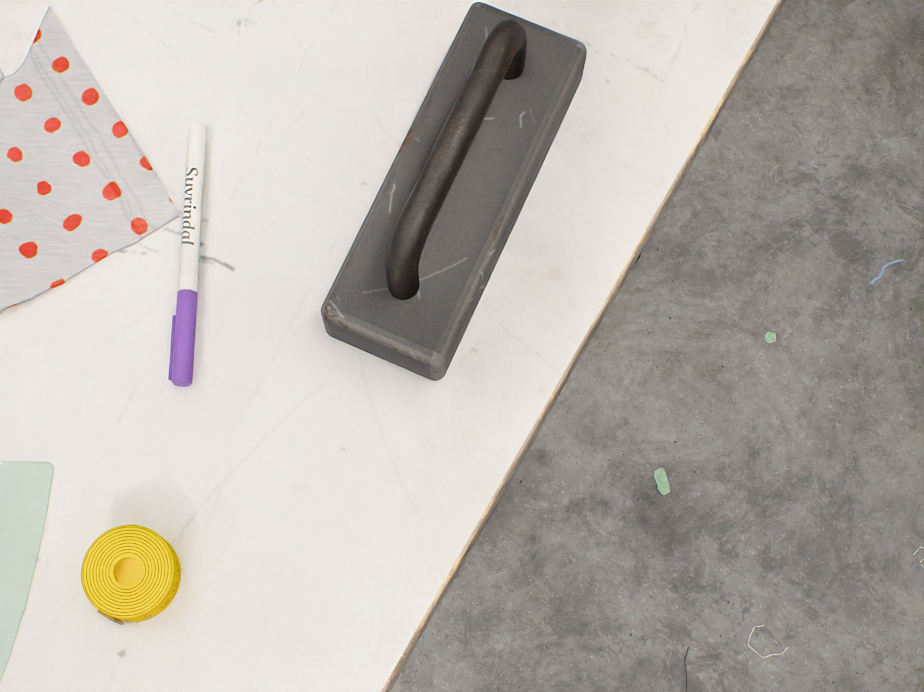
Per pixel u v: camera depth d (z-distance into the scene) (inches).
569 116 31.00
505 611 61.38
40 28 31.50
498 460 28.78
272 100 31.08
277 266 29.96
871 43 69.43
